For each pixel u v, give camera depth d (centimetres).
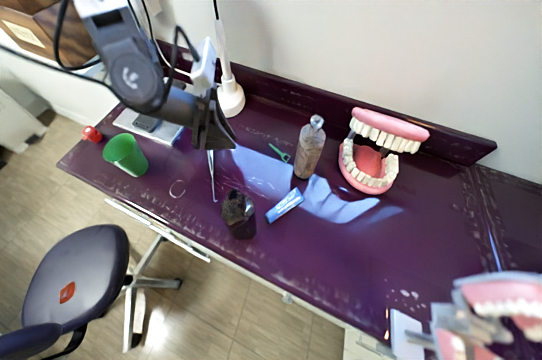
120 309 104.9
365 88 47.3
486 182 45.3
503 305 17.3
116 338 98.7
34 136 158.6
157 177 44.0
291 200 40.3
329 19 40.0
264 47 50.3
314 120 33.5
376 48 40.3
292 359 96.2
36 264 114.9
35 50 51.4
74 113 163.2
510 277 17.3
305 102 53.6
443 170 46.7
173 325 101.9
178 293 109.2
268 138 50.6
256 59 53.8
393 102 47.0
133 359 94.9
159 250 120.4
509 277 17.3
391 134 33.8
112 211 132.3
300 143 36.5
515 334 31.0
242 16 46.8
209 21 51.3
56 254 74.1
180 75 63.4
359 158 44.9
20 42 51.6
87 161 45.8
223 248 36.6
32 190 138.8
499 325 20.0
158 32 61.2
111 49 21.7
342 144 47.7
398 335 29.7
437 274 35.2
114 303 106.2
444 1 31.6
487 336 20.1
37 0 40.9
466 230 39.4
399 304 32.7
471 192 43.8
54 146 158.9
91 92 116.8
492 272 35.5
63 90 133.9
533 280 16.4
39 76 133.1
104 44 26.0
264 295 109.6
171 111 30.6
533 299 16.0
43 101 173.3
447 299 33.2
